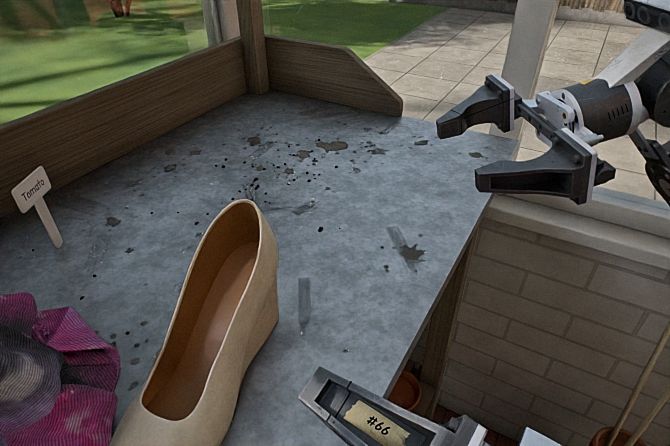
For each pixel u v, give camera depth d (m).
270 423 0.378
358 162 0.728
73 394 0.367
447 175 0.694
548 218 0.858
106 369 0.416
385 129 0.824
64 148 0.657
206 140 0.793
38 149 0.625
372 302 0.486
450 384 1.290
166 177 0.694
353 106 0.902
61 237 0.563
